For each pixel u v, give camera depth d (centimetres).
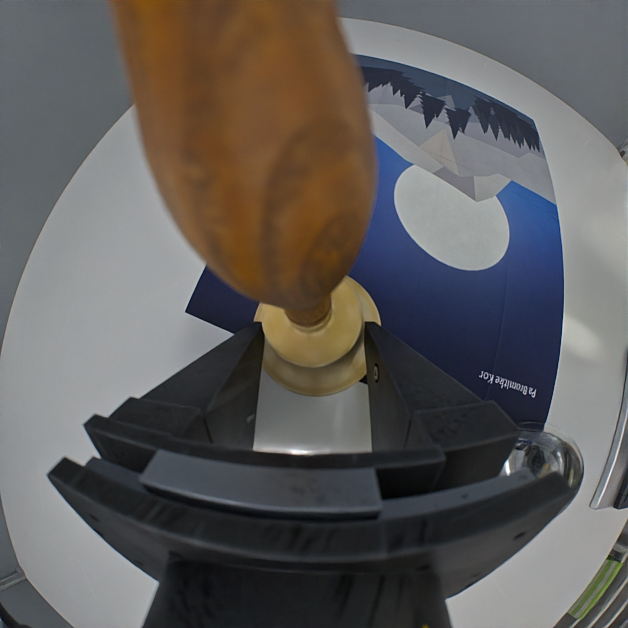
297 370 12.3
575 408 13.0
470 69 23.9
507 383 14.1
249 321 16.0
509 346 14.7
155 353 15.8
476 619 8.1
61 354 16.1
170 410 5.3
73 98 15.0
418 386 6.9
